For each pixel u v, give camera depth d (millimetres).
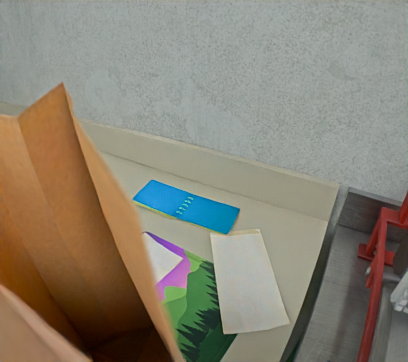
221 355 374
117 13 595
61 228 217
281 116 551
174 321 421
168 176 743
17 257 222
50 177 196
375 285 351
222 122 623
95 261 269
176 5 525
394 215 463
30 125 167
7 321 61
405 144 453
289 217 615
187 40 558
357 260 509
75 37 692
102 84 733
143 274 121
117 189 94
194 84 606
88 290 274
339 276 482
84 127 833
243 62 530
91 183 248
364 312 415
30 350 68
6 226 210
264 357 370
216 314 431
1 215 204
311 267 504
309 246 546
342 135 510
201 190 695
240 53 523
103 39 653
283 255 531
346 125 496
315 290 751
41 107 176
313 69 475
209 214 607
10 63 914
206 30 528
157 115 698
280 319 410
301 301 447
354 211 554
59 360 80
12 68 923
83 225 244
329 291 458
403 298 289
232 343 392
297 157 580
